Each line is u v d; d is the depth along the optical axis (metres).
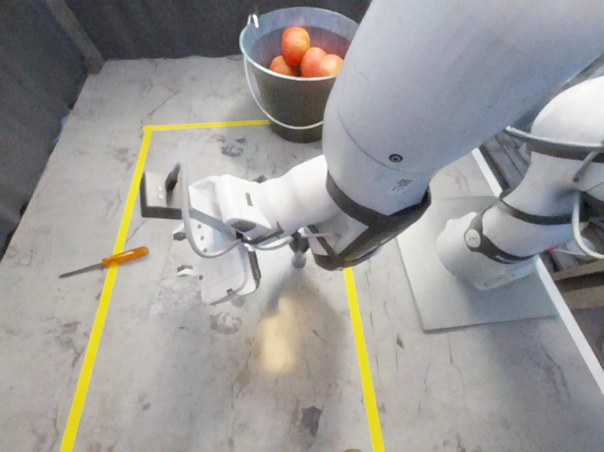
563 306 0.553
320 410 0.452
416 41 0.098
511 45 0.083
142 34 0.850
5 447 0.417
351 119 0.151
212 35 0.871
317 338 0.507
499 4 0.077
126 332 0.502
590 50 0.084
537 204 0.360
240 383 0.468
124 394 0.455
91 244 0.586
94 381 0.463
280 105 0.620
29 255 0.569
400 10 0.099
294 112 0.627
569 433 0.447
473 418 0.453
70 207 0.629
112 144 0.729
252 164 0.709
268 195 0.310
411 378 0.479
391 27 0.105
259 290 0.548
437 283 0.553
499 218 0.425
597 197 0.300
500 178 1.621
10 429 0.428
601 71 1.144
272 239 0.336
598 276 1.332
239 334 0.506
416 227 0.616
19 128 0.635
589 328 1.025
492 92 0.098
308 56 0.606
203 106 0.814
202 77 0.883
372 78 0.123
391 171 0.165
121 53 0.899
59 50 0.768
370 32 0.118
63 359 0.477
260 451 0.424
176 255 0.579
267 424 0.441
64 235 0.594
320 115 0.645
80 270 0.546
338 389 0.468
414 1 0.093
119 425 0.434
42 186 0.656
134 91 0.839
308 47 0.639
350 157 0.175
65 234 0.595
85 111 0.789
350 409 0.454
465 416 0.454
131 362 0.478
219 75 0.891
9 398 0.448
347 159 0.180
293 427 0.440
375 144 0.148
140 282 0.548
